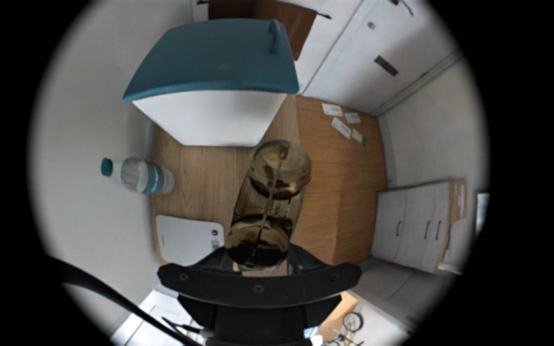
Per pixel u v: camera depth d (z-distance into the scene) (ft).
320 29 1.634
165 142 1.375
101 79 0.356
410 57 1.035
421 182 2.090
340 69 2.628
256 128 0.994
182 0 0.716
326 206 3.403
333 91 3.567
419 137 2.207
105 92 0.456
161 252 1.072
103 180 0.561
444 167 1.101
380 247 2.746
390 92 2.705
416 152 2.399
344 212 3.431
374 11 0.623
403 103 2.725
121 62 0.496
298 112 3.811
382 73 2.151
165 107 0.640
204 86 0.515
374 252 2.929
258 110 0.746
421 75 1.221
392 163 3.618
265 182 0.347
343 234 3.303
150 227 1.205
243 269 1.214
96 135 0.464
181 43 0.543
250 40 0.585
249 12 1.263
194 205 1.299
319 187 3.476
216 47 0.550
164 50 0.523
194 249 1.150
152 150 1.400
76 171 0.265
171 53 0.520
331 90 3.540
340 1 0.788
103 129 0.539
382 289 1.170
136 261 0.715
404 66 1.432
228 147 1.451
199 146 1.416
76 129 0.245
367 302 1.016
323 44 2.012
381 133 4.183
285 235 0.332
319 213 3.347
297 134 1.571
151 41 0.751
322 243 3.195
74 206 0.204
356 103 3.896
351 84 3.061
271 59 0.563
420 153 2.203
